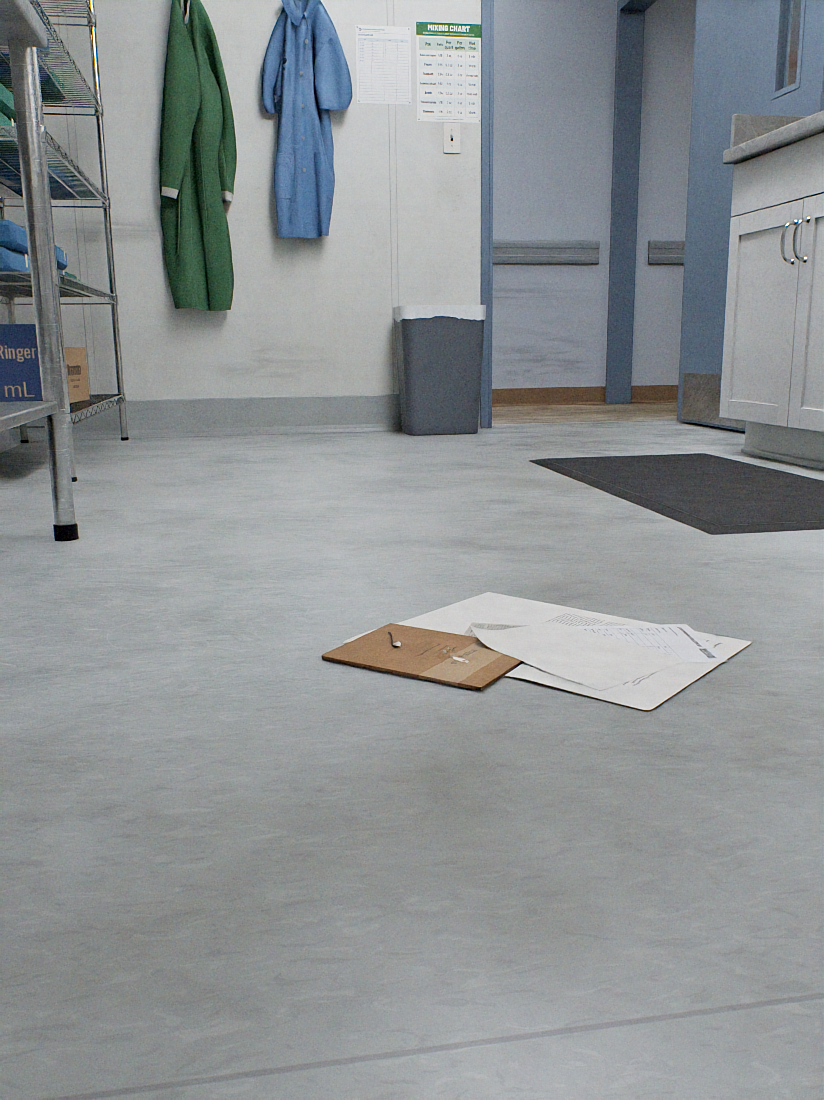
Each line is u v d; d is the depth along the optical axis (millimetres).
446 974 547
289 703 965
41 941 582
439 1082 467
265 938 582
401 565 1562
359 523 1936
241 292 3809
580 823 717
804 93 3198
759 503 2051
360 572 1518
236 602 1349
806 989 530
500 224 5299
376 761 828
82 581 1482
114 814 739
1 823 727
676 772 799
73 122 3577
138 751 854
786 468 2686
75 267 3685
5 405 1633
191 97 3550
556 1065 477
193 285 3701
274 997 529
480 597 1352
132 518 2025
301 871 656
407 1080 468
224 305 3742
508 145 5216
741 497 2132
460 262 3932
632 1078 468
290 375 3911
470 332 3717
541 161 5264
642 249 5466
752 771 799
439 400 3766
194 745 866
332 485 2468
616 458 2874
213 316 3810
